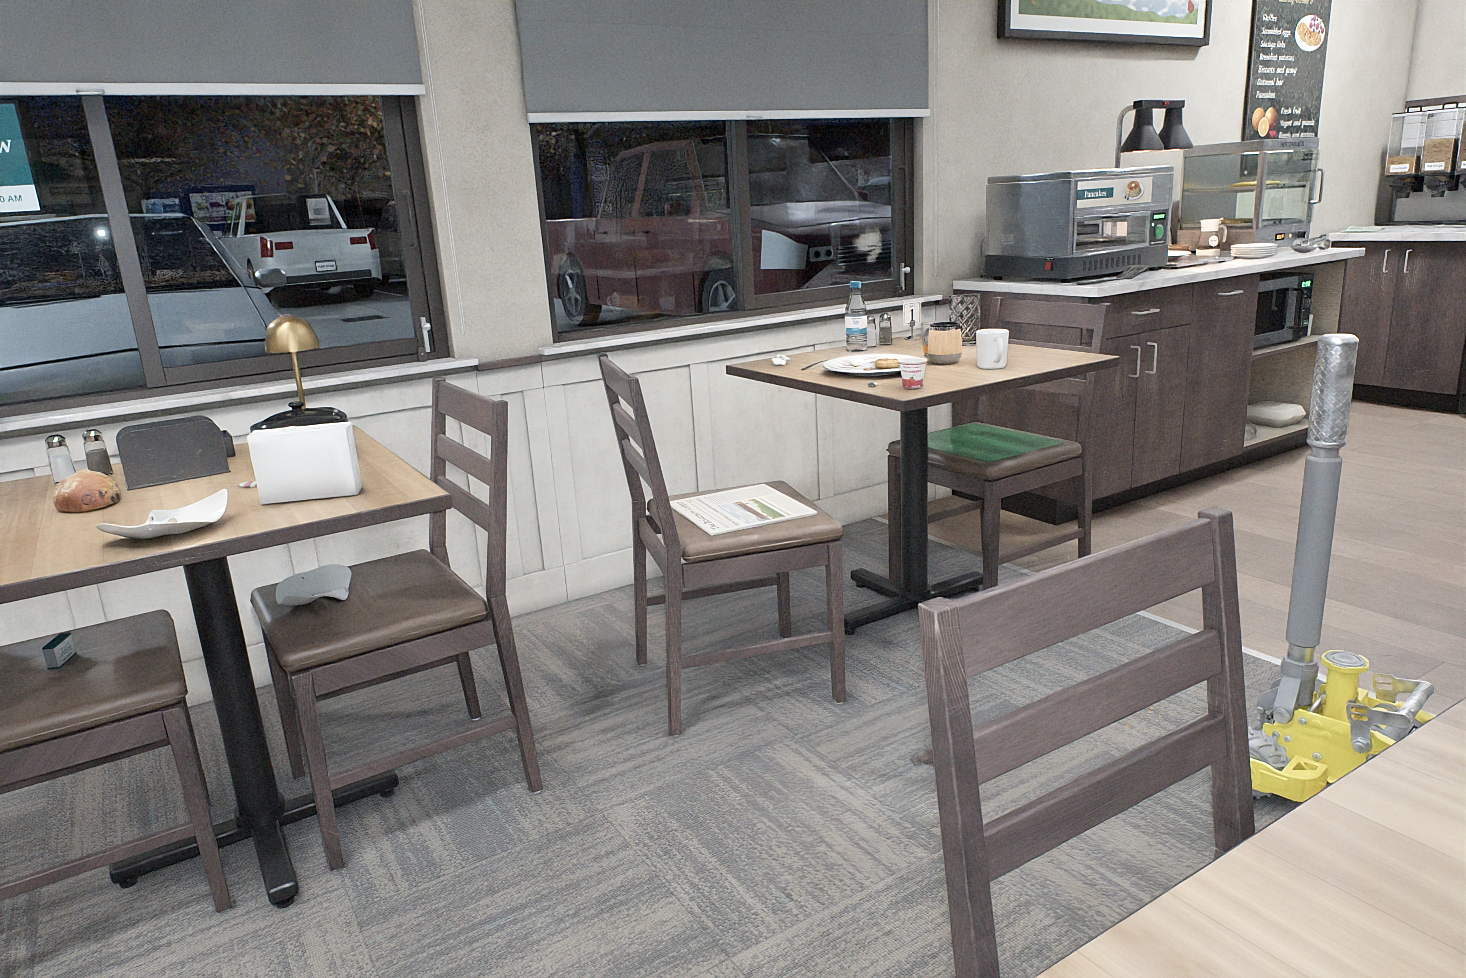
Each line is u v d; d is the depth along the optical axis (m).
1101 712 0.957
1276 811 1.902
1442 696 2.270
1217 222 3.999
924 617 0.849
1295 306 4.035
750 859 1.859
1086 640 2.653
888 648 2.679
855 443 3.647
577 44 2.768
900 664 2.584
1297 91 4.623
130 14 2.216
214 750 2.370
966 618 0.862
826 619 2.885
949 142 3.588
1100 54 3.906
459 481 2.869
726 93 3.047
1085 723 0.947
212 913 1.804
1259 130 4.530
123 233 2.357
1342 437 1.792
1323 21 4.616
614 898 1.777
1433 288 4.660
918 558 2.826
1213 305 3.617
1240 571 3.043
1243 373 3.814
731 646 2.750
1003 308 3.079
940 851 1.848
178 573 2.523
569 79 2.777
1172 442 3.661
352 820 2.058
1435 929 0.603
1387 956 0.585
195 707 2.591
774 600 3.045
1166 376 3.556
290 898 1.819
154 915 1.808
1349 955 0.587
